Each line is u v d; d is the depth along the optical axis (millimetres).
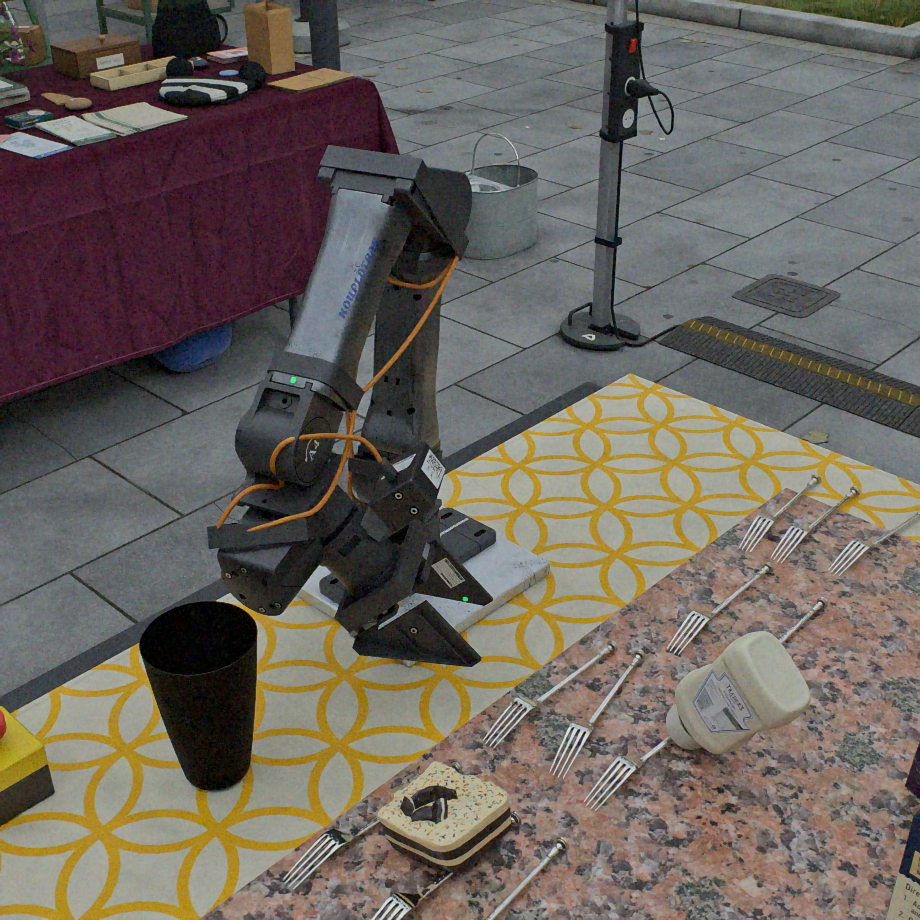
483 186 4275
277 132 3205
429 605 1043
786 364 3495
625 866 956
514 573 1256
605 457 1480
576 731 1057
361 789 1027
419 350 1126
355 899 931
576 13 7659
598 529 1350
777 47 6858
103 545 2802
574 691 1126
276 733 1084
